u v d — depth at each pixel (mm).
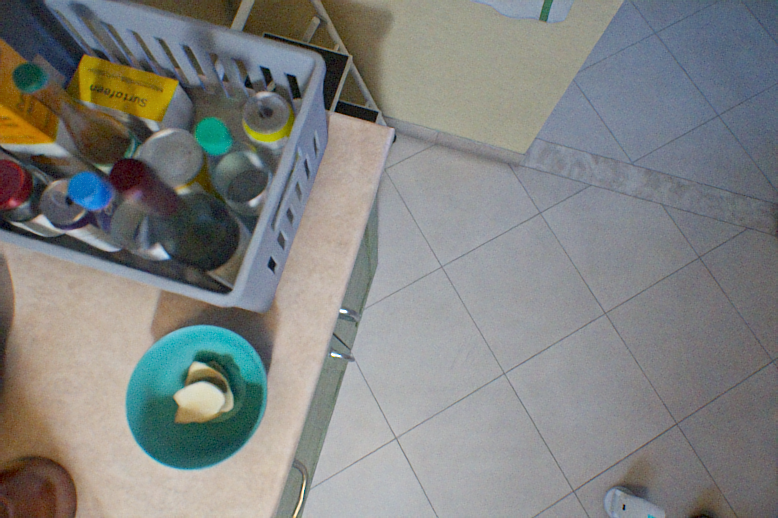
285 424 595
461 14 1094
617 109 1735
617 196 1656
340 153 682
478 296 1558
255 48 535
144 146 554
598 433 1470
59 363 603
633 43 1803
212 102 682
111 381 600
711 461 1461
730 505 1434
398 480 1420
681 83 1769
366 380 1485
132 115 607
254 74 585
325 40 1320
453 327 1531
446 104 1447
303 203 640
